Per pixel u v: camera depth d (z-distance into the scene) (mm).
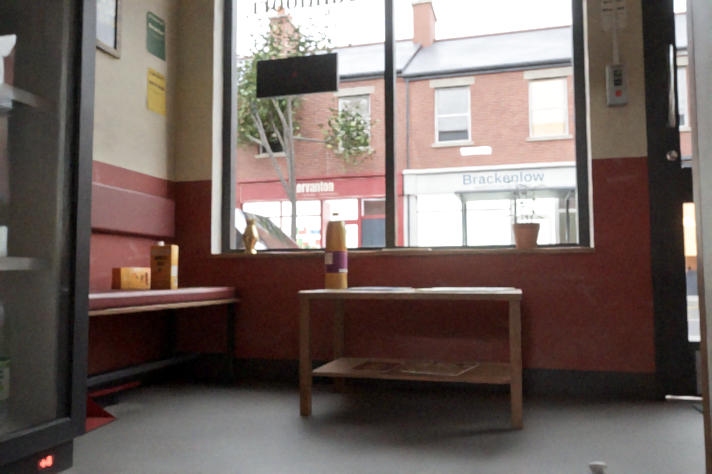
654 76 2412
